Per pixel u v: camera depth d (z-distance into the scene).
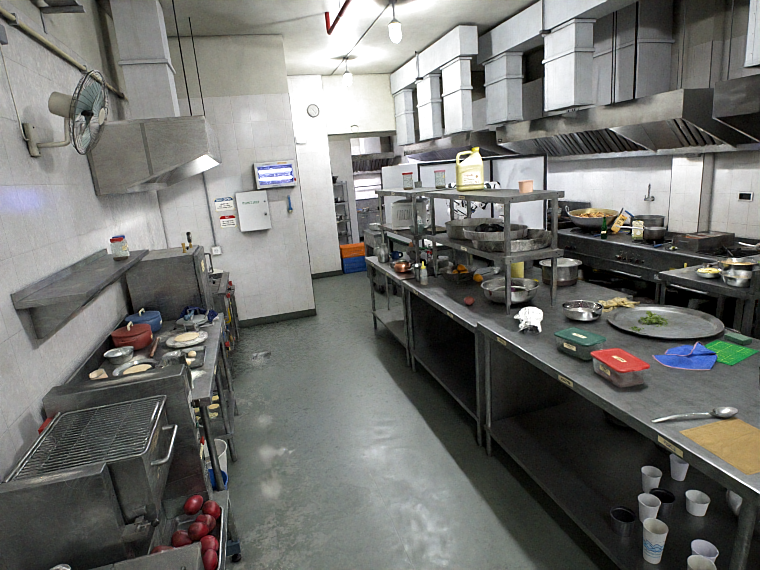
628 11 4.703
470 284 3.605
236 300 5.680
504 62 5.463
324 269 8.158
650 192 5.405
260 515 2.492
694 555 1.570
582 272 5.871
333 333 5.279
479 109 8.037
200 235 5.385
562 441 2.552
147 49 3.735
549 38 4.629
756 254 3.940
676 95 3.911
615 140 5.390
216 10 4.223
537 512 2.336
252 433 3.324
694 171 4.659
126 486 1.438
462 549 2.152
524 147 7.023
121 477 1.427
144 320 3.031
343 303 6.458
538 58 6.988
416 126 8.127
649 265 4.596
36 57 2.371
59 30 2.763
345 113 7.733
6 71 1.976
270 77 5.201
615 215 5.514
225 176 5.313
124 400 1.788
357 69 7.283
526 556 2.078
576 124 5.168
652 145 4.963
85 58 3.216
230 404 3.331
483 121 7.972
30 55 2.299
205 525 1.789
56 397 1.713
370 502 2.523
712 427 1.450
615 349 1.907
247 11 4.330
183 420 1.874
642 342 2.149
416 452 2.936
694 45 4.427
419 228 4.084
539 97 6.400
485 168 6.704
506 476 2.631
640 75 4.743
